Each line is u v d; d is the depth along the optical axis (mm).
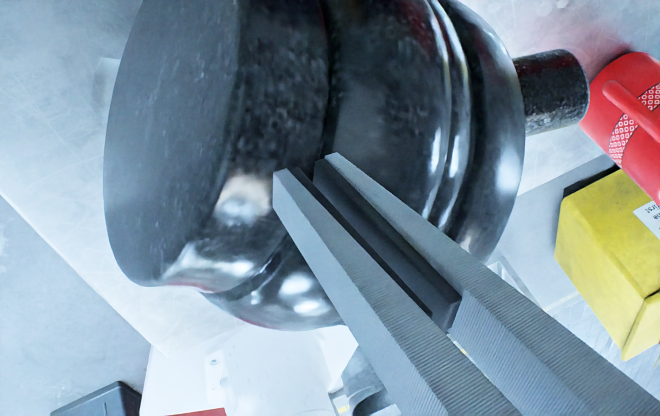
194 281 196
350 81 176
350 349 943
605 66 419
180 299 426
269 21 168
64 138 300
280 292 198
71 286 1635
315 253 79
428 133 182
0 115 277
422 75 182
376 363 70
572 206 2145
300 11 178
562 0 359
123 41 276
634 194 2103
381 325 66
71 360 1868
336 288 75
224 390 847
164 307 426
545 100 239
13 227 1417
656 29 411
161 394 837
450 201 197
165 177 194
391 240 77
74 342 1810
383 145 177
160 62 213
